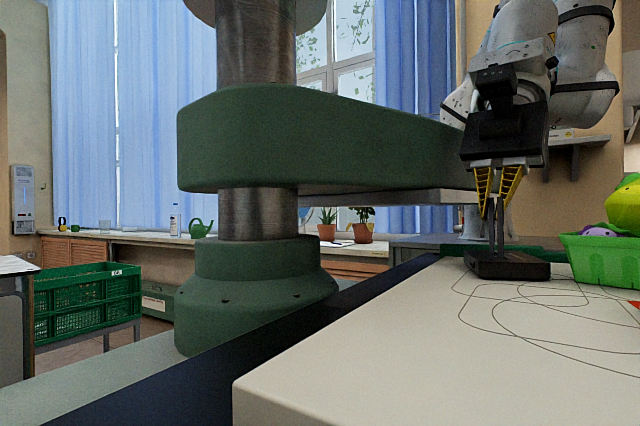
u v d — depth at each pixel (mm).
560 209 1116
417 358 173
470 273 394
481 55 484
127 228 3771
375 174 411
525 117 437
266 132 339
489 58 471
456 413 126
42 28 4536
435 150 487
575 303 266
